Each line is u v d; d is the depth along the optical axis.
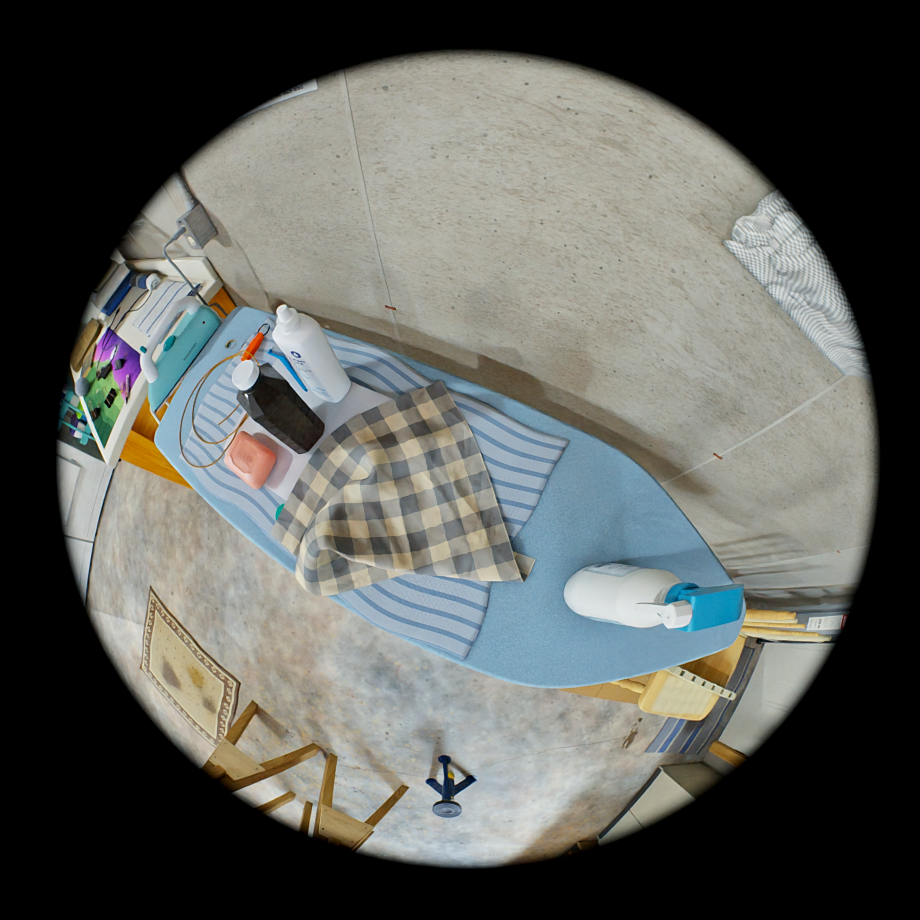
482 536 0.407
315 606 1.189
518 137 0.174
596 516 0.428
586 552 0.414
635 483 0.442
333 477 0.432
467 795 0.897
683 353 0.322
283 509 0.417
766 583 0.841
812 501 0.350
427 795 0.891
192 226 0.336
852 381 0.152
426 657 1.145
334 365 0.401
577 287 0.324
